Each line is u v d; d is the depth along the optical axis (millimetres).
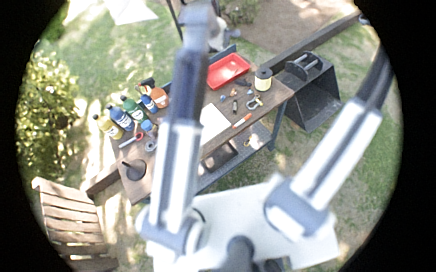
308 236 352
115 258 1489
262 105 1016
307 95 1919
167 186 396
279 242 479
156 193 409
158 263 514
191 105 392
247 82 1096
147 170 961
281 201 383
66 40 4843
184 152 387
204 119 1046
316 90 1927
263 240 492
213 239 522
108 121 1000
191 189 433
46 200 1221
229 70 1215
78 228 1377
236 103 1045
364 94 368
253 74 1153
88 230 1474
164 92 1093
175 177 393
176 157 393
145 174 951
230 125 989
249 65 1140
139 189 914
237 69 1197
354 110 366
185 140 387
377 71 361
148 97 1047
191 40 397
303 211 358
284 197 382
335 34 2364
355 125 338
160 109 1171
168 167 378
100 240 1527
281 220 380
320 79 1844
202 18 396
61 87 2020
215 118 1033
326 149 375
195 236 390
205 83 439
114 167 1801
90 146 2289
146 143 1055
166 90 1207
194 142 405
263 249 480
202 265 490
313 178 373
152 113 1168
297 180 387
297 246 463
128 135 1117
